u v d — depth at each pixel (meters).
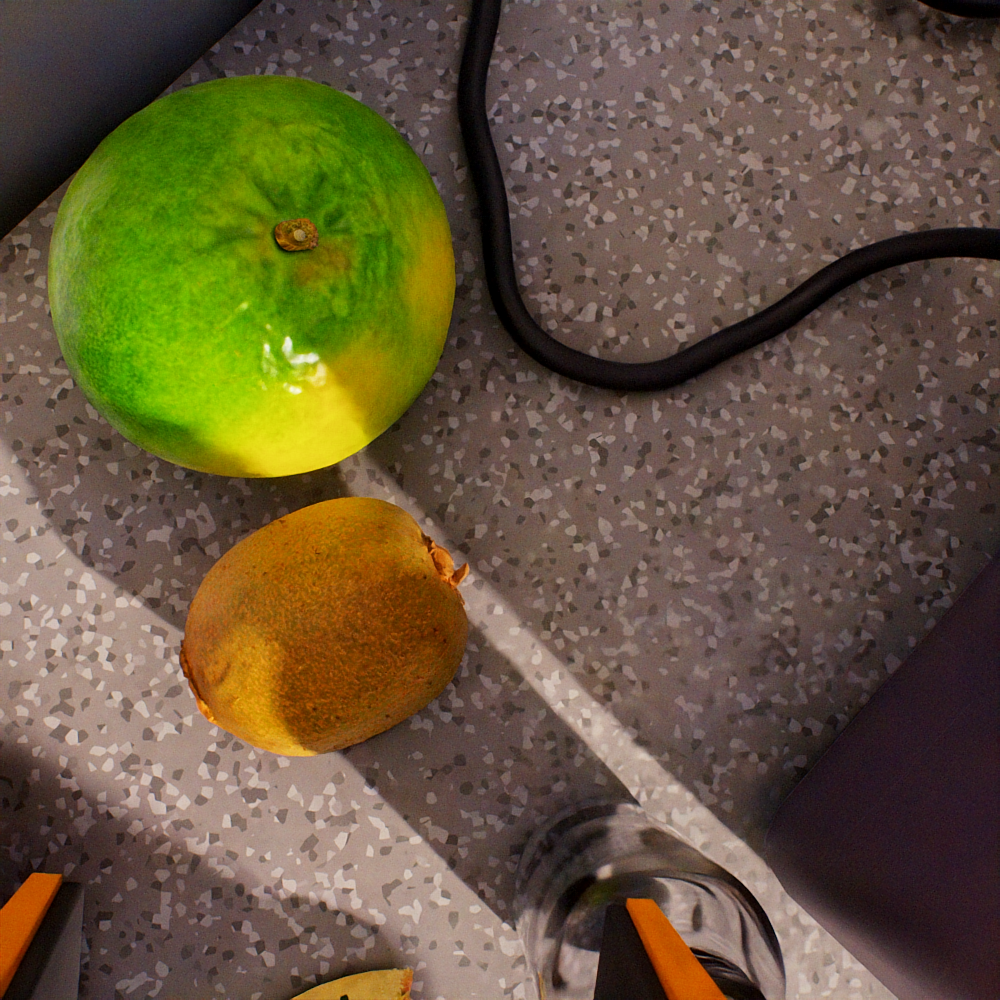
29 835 0.228
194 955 0.227
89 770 0.231
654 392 0.249
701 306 0.253
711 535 0.246
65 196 0.193
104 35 0.235
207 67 0.253
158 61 0.257
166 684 0.234
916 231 0.259
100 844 0.229
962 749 0.176
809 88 0.262
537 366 0.248
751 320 0.247
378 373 0.196
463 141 0.254
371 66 0.255
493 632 0.240
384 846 0.232
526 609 0.241
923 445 0.252
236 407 0.188
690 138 0.258
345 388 0.193
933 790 0.173
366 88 0.255
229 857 0.230
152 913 0.228
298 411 0.191
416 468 0.244
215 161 0.180
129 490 0.239
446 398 0.246
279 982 0.227
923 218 0.259
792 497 0.248
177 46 0.259
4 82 0.221
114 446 0.240
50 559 0.236
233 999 0.226
